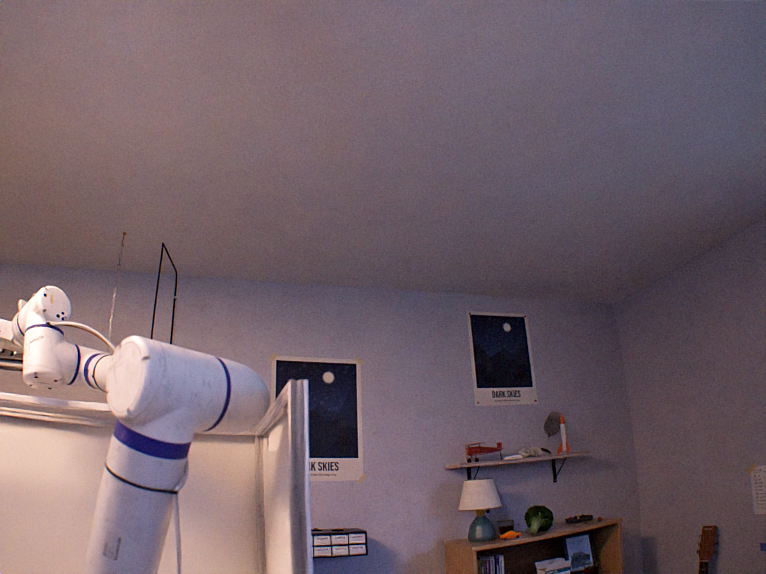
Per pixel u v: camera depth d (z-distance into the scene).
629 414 2.664
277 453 0.984
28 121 1.177
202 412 0.697
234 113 1.272
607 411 2.627
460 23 1.030
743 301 1.992
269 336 2.255
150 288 2.169
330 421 2.193
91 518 1.094
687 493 2.162
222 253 2.049
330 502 2.063
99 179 1.485
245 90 1.195
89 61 1.025
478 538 1.984
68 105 1.151
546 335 2.685
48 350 1.004
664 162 1.532
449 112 1.317
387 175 1.590
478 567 1.987
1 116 1.135
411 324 2.478
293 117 1.307
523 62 1.141
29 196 1.521
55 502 1.076
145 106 1.205
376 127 1.366
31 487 1.067
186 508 1.185
